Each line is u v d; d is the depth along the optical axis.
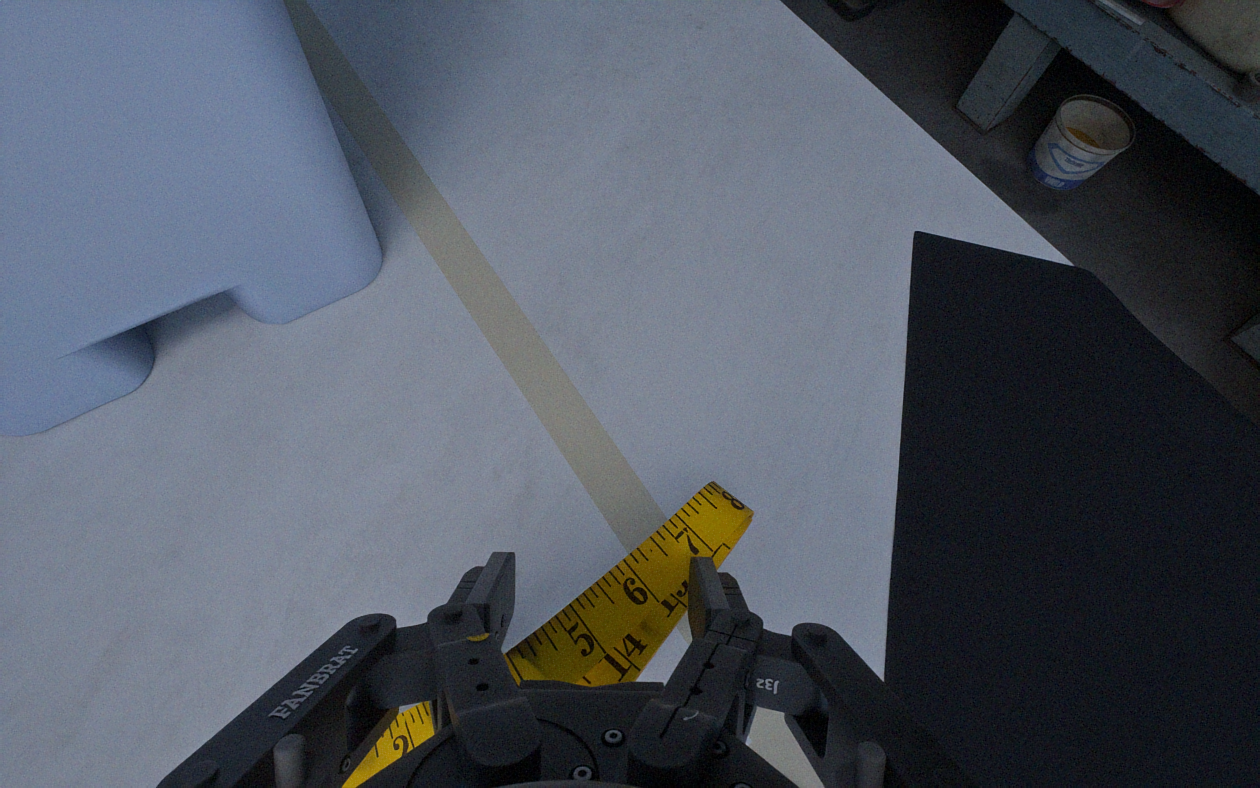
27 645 0.250
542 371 0.314
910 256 0.359
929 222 0.371
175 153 0.212
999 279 0.356
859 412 0.316
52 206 0.204
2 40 0.162
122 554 0.267
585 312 0.330
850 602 0.277
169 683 0.248
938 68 1.562
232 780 0.095
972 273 0.356
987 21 1.652
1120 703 0.266
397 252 0.339
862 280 0.350
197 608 0.260
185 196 0.227
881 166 0.387
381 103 0.383
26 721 0.240
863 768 0.107
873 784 0.106
